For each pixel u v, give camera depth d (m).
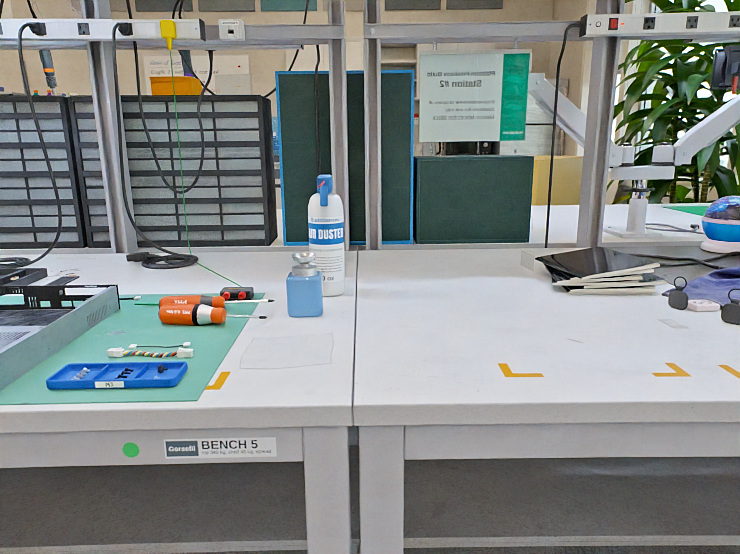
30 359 0.723
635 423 0.637
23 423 0.621
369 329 0.867
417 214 1.552
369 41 1.403
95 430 0.624
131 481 1.413
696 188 2.862
